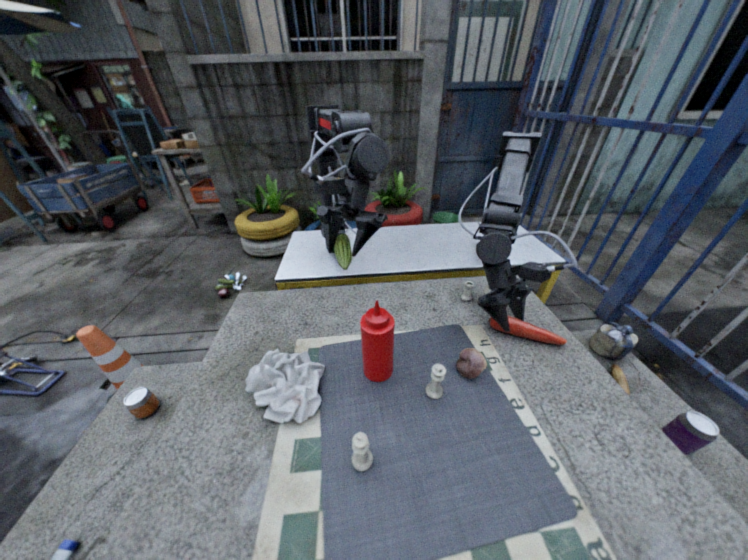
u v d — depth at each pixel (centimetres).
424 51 201.3
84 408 122.4
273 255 229.6
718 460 62.8
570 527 33.0
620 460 38.9
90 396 126.8
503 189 57.0
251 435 43.0
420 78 211.6
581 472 37.8
